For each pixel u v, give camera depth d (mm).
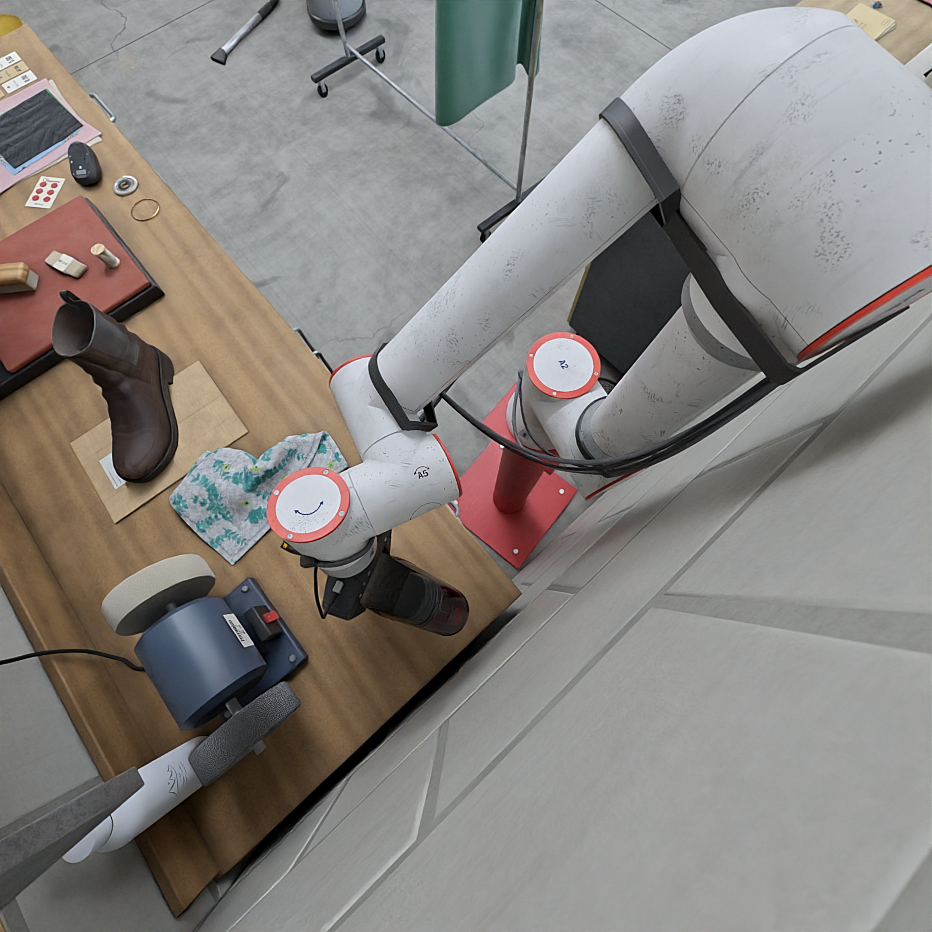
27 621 658
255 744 573
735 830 113
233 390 852
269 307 906
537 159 2190
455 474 426
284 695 588
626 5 2516
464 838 221
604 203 305
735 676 165
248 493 754
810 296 234
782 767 118
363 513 403
